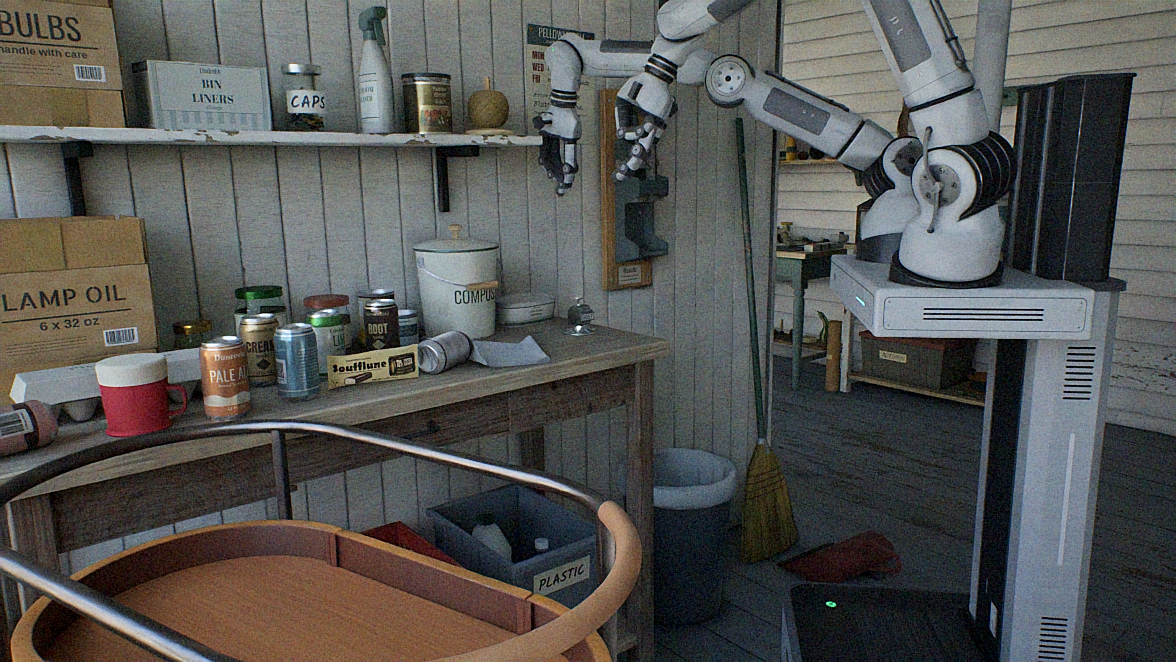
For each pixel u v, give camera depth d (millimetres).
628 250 2248
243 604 1018
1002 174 1257
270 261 1718
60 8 1301
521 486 2117
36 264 1303
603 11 2171
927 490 3158
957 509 2987
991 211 1293
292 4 1673
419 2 1843
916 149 1678
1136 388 3813
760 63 2591
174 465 1219
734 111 2548
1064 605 1502
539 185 2121
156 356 1232
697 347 2599
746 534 2600
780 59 2640
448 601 1001
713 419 2701
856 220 4341
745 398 2790
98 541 1171
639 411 1806
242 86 1508
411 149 1881
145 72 1416
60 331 1337
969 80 1243
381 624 966
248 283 1697
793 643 1714
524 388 1607
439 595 1008
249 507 1766
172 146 1573
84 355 1363
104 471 1126
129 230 1377
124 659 912
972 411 4131
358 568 1088
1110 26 3708
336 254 1804
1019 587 1527
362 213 1828
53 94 1309
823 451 3590
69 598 684
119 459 1135
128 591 1057
